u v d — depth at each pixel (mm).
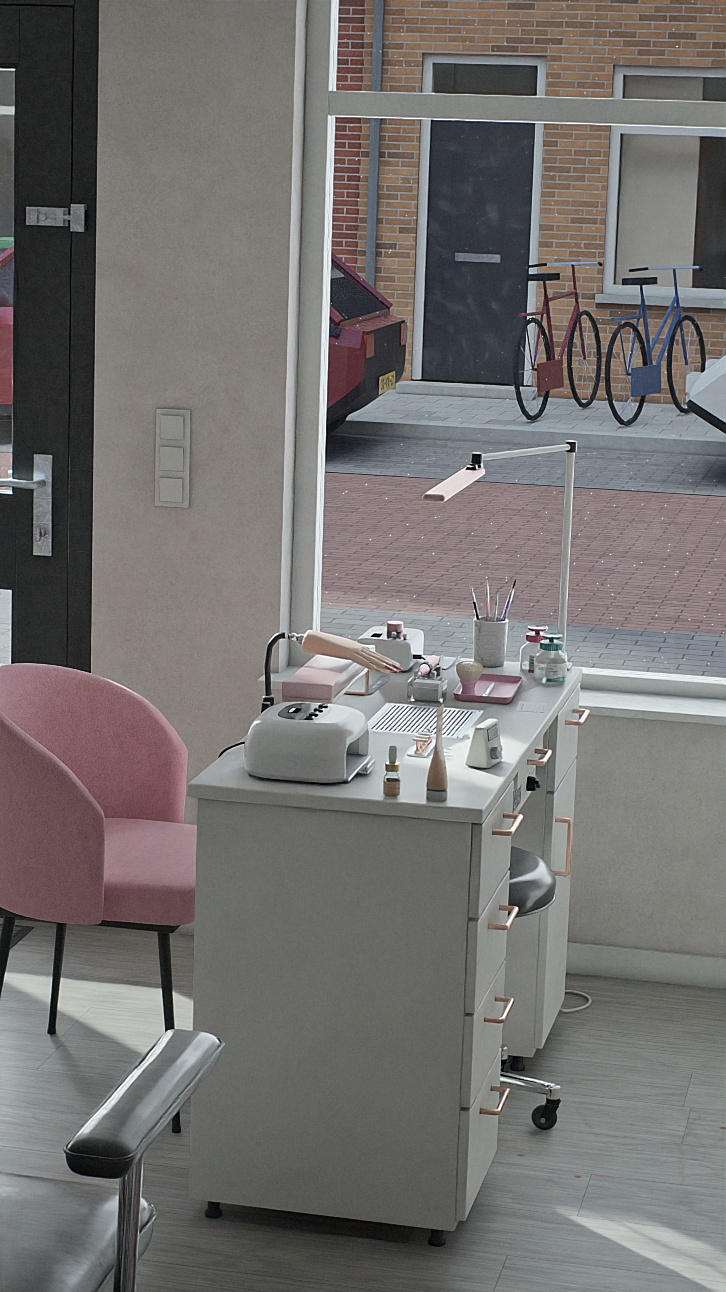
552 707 4816
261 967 4198
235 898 4185
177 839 4915
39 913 4626
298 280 5628
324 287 5642
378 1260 4183
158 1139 4660
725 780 5537
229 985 4217
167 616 5752
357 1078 4197
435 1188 4202
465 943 4111
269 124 5491
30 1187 2842
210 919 4202
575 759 5219
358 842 4120
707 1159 4651
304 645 4668
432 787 4087
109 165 5587
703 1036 5305
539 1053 5173
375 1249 4224
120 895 4624
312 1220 4331
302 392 5683
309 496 5725
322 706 4303
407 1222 4225
